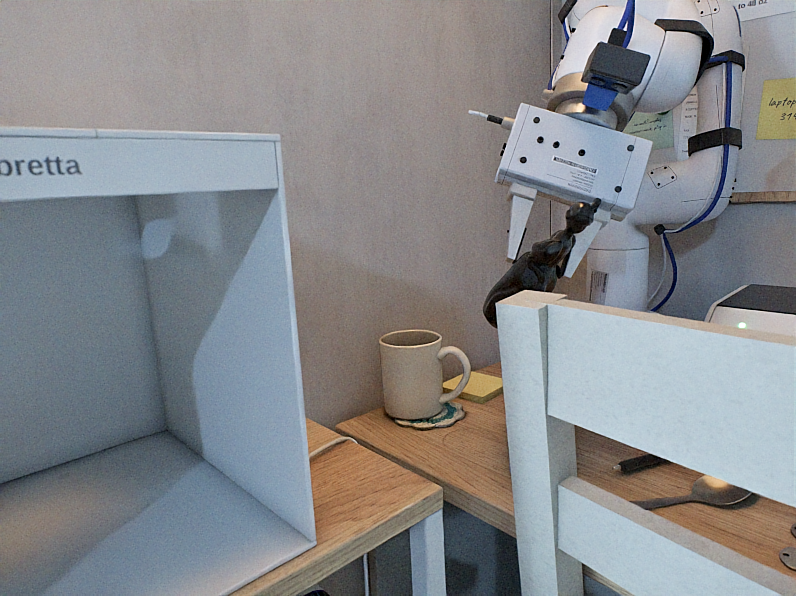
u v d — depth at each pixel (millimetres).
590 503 366
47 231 457
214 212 380
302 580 341
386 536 386
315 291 677
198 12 549
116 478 453
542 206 973
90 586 326
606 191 493
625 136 501
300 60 629
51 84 475
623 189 492
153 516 395
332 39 654
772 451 258
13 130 227
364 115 697
